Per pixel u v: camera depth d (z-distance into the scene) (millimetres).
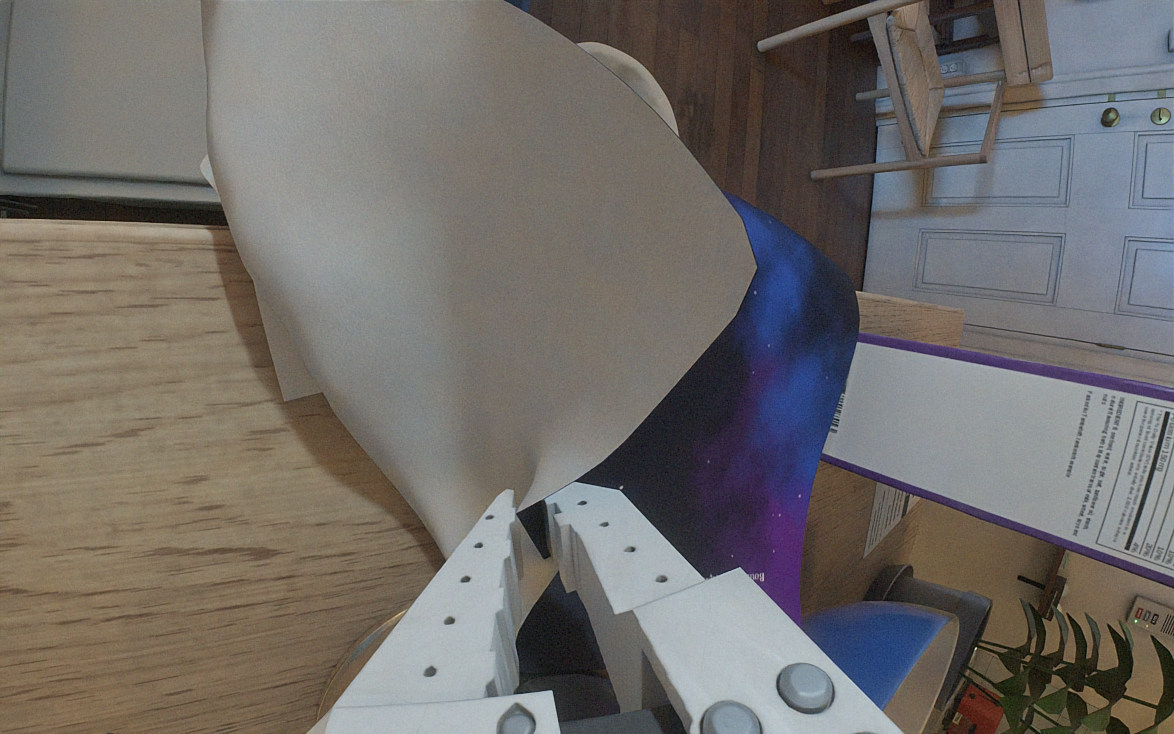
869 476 201
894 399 193
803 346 199
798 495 212
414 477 121
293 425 112
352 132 79
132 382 88
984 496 161
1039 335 1541
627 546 85
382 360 101
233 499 105
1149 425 118
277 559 114
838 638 191
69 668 84
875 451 199
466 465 123
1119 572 1293
